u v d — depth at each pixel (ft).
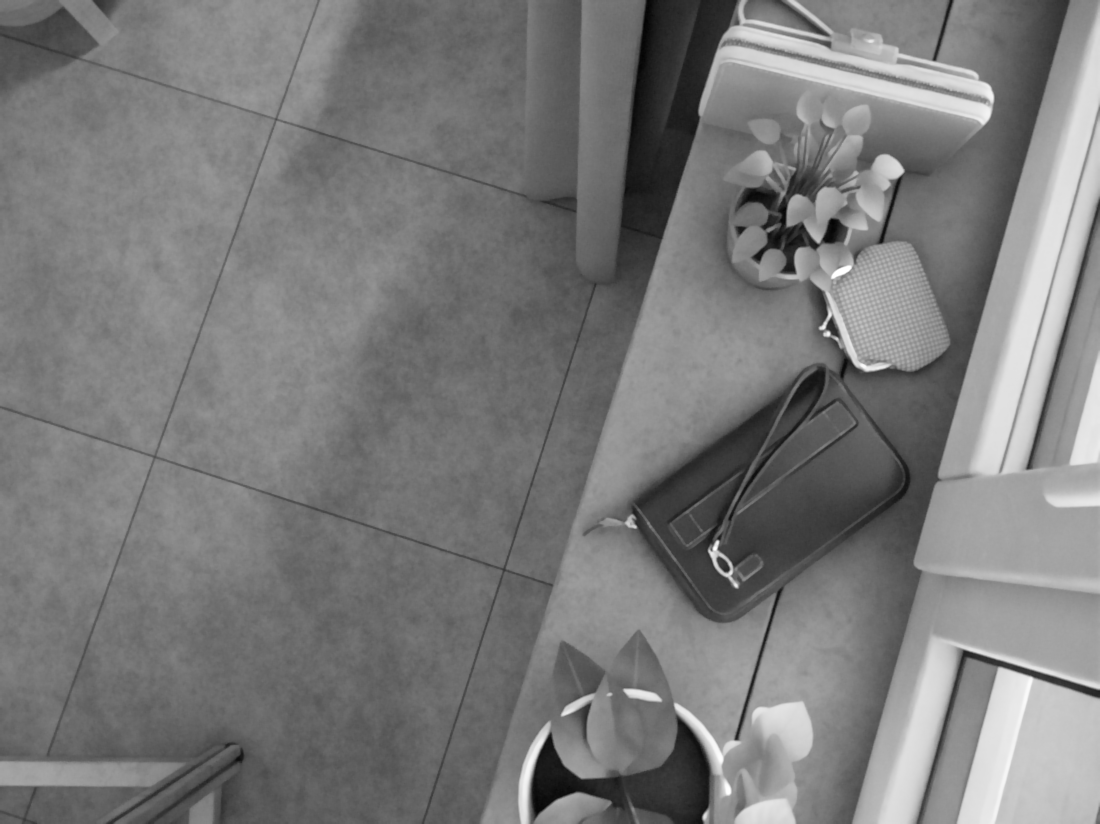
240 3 6.041
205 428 5.773
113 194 5.921
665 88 4.498
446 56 5.998
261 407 5.784
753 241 2.251
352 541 5.700
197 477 5.744
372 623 5.651
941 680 2.379
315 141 5.949
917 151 2.566
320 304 5.845
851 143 2.199
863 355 2.593
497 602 5.659
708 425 2.627
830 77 2.336
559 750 2.173
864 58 2.342
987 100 2.382
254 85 5.986
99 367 5.814
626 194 5.902
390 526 5.707
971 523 2.161
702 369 2.643
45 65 6.008
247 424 5.774
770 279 2.480
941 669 2.382
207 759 5.234
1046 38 2.732
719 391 2.636
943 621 2.340
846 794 2.527
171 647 5.645
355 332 5.826
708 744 2.183
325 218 5.899
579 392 5.781
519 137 5.942
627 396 2.636
